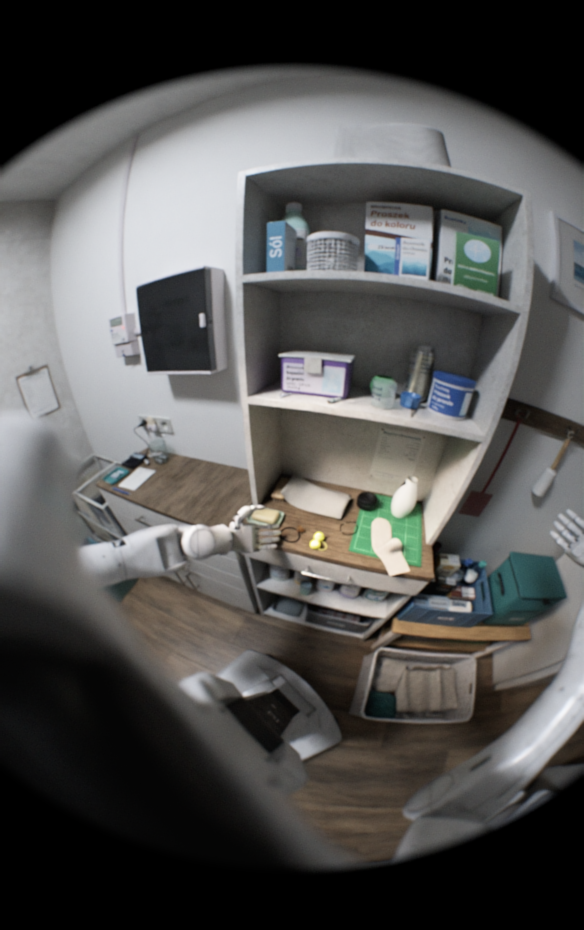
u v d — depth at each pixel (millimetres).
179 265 596
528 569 678
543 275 301
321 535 699
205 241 528
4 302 501
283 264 389
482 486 751
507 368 360
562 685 84
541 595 567
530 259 203
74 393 1173
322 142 227
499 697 649
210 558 922
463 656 786
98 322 815
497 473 702
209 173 343
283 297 599
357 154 195
